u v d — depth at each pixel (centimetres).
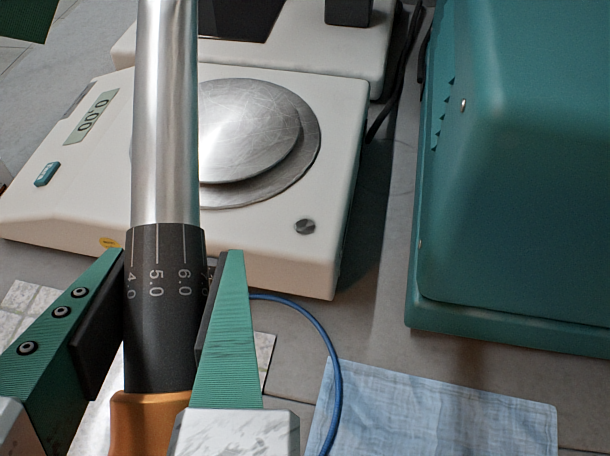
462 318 29.3
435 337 32.5
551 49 19.2
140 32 11.3
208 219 31.6
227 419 6.1
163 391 9.0
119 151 35.9
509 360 31.3
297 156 34.6
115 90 42.4
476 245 23.4
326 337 32.2
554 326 28.1
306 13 52.6
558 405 29.2
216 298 9.0
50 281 35.6
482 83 18.4
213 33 49.7
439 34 34.8
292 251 29.9
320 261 29.6
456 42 25.9
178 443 5.7
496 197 20.5
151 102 10.6
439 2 40.6
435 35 40.3
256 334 32.6
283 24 51.1
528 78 17.9
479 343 32.1
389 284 35.2
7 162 44.1
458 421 28.8
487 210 21.3
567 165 18.3
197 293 9.9
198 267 10.1
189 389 9.2
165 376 9.0
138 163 10.4
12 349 7.5
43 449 6.7
